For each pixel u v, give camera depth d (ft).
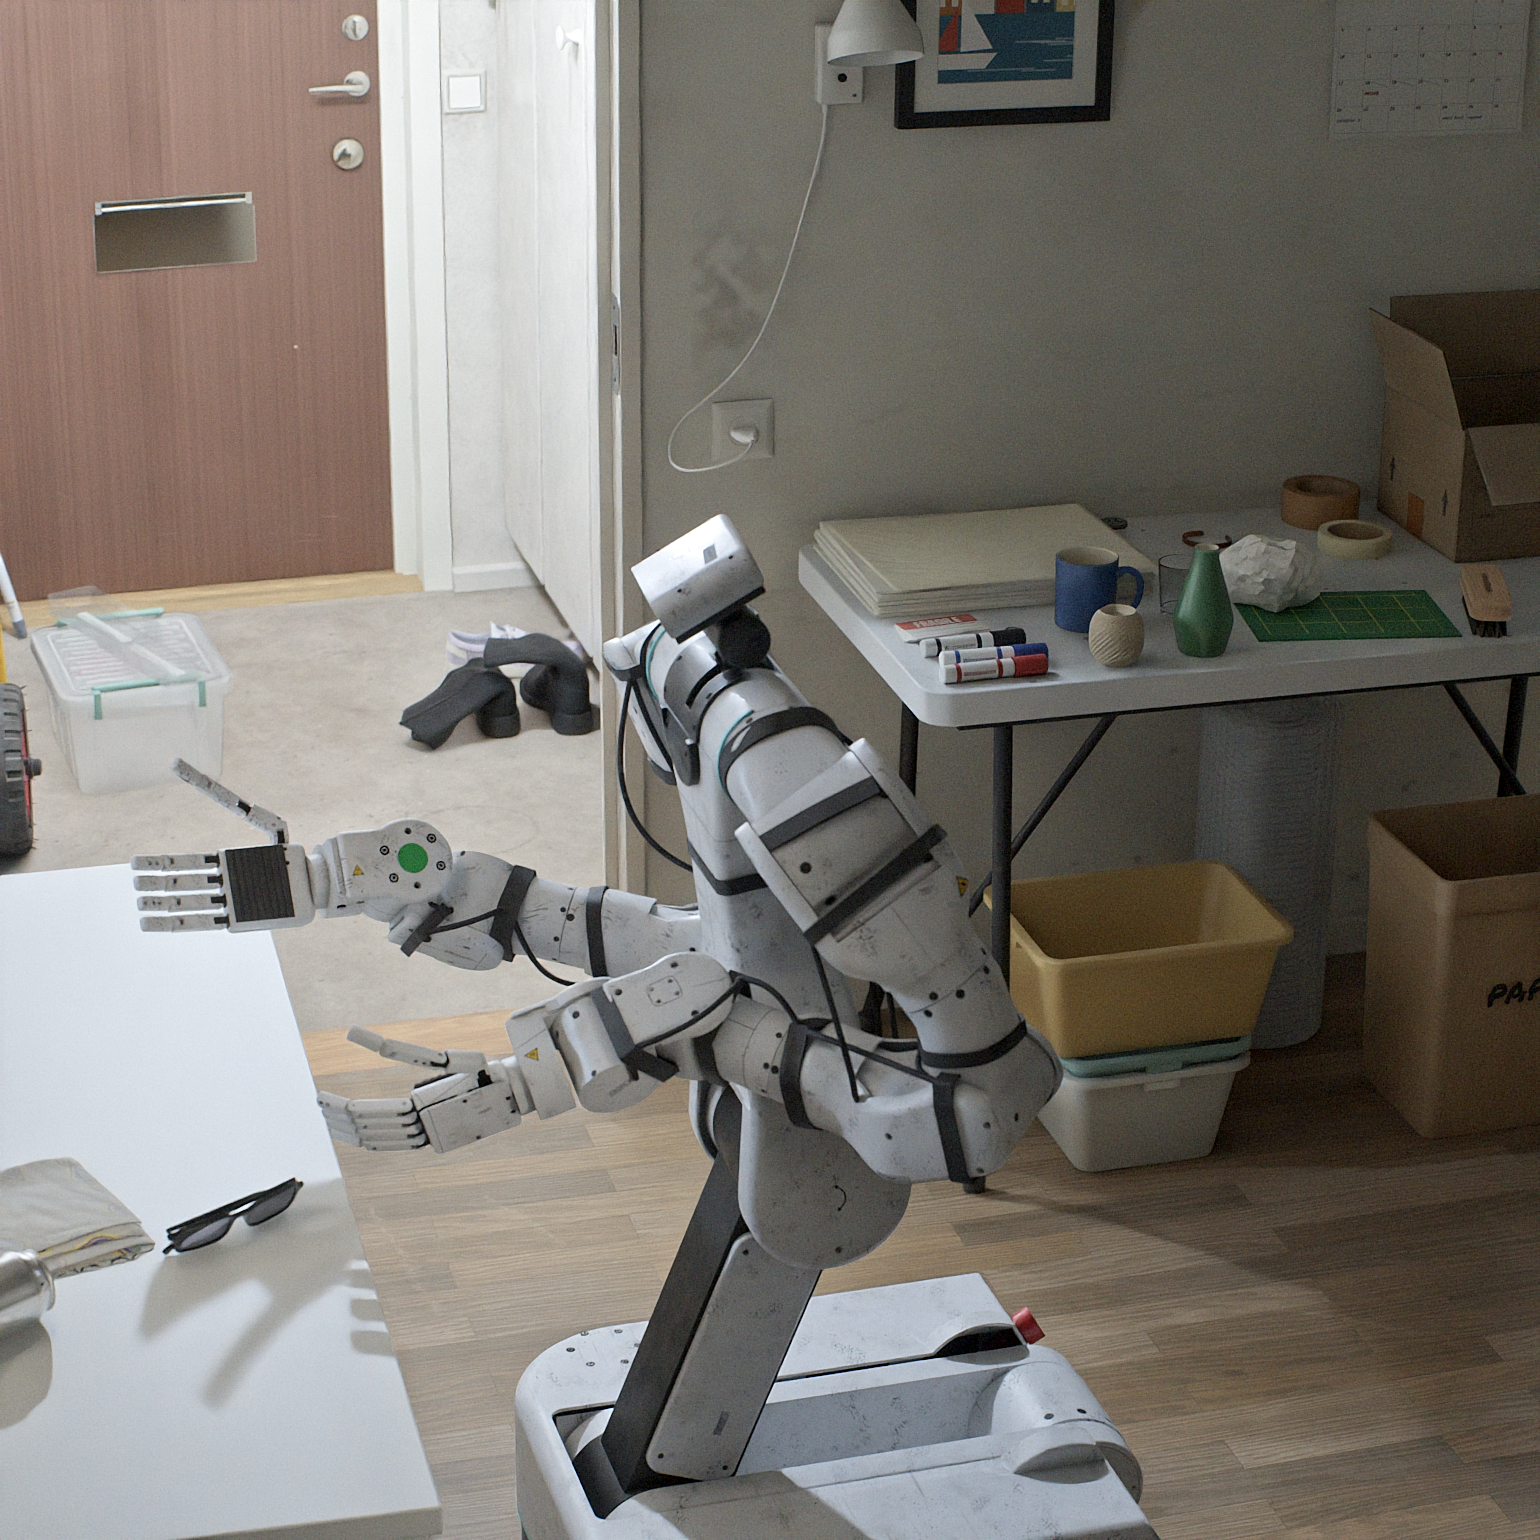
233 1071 10.752
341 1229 9.864
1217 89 15.387
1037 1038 9.676
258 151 21.130
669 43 14.569
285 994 11.262
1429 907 15.177
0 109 20.539
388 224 21.496
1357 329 16.082
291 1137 10.364
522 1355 13.816
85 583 21.927
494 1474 13.029
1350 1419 13.482
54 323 21.183
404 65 21.035
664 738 10.587
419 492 22.064
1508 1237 14.815
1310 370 16.097
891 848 9.339
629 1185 15.120
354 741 19.846
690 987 9.865
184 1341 9.283
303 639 21.398
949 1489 10.818
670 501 15.427
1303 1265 14.578
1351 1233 14.833
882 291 15.316
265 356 21.679
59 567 21.832
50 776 19.298
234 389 21.706
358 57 21.075
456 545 22.215
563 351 19.872
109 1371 9.132
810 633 15.893
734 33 14.634
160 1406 8.982
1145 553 15.582
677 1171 15.244
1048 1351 11.637
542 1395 11.273
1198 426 16.045
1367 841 15.744
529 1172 15.208
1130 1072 15.055
